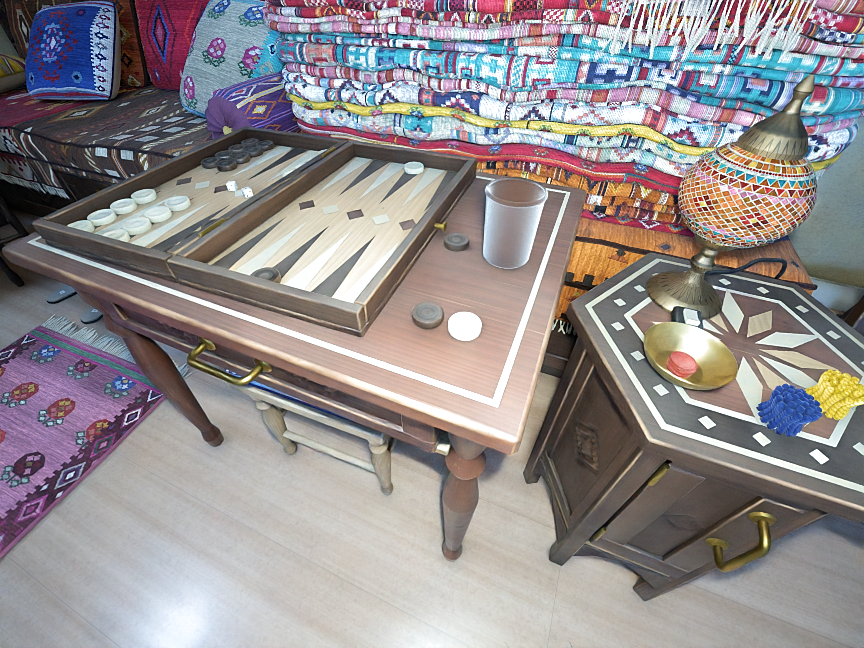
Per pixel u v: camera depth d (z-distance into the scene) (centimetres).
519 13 57.3
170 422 92.0
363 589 67.5
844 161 99.2
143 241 46.9
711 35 50.6
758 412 36.9
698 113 56.4
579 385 53.8
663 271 54.0
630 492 45.6
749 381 39.6
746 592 66.7
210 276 38.5
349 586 67.9
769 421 36.0
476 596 66.8
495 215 40.1
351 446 87.8
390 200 54.9
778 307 48.3
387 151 64.2
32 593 66.1
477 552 71.9
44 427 89.9
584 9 54.8
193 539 73.2
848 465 32.9
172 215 51.8
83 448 86.1
